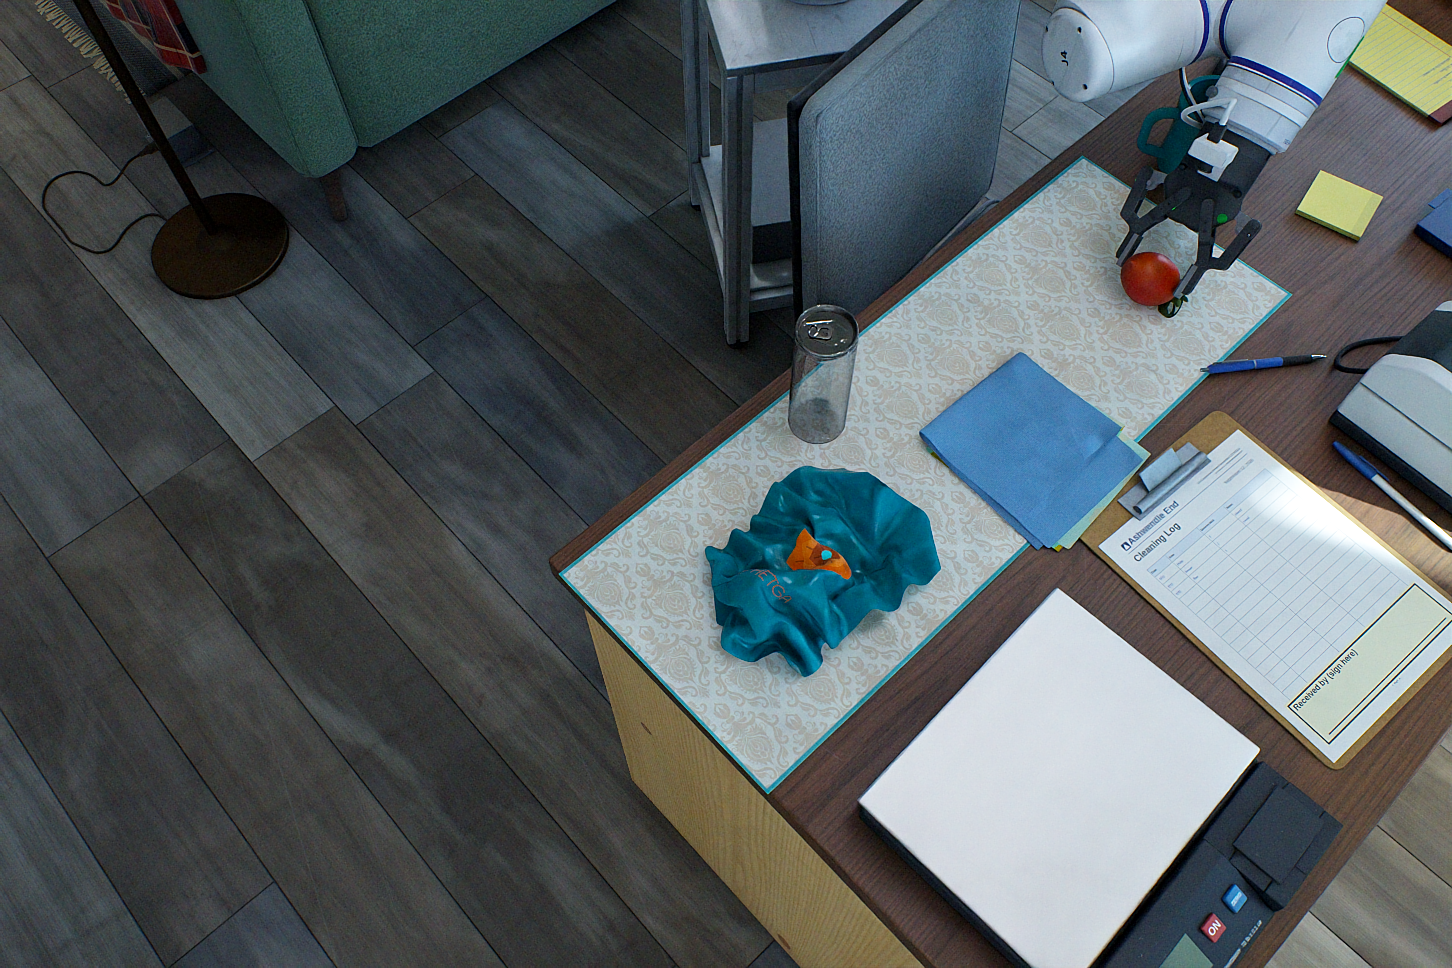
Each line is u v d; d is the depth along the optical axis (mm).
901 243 1586
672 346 2199
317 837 1752
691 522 1163
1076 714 1013
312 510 2032
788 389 1243
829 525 1128
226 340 2219
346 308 2254
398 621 1926
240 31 1899
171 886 1719
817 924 1320
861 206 1414
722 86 1677
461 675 1877
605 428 2109
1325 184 1370
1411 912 1680
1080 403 1214
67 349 2214
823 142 1285
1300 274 1312
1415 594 1111
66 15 2685
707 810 1415
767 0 1684
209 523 2021
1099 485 1172
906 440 1208
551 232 2344
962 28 1379
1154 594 1115
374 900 1706
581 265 2300
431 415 2128
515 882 1716
